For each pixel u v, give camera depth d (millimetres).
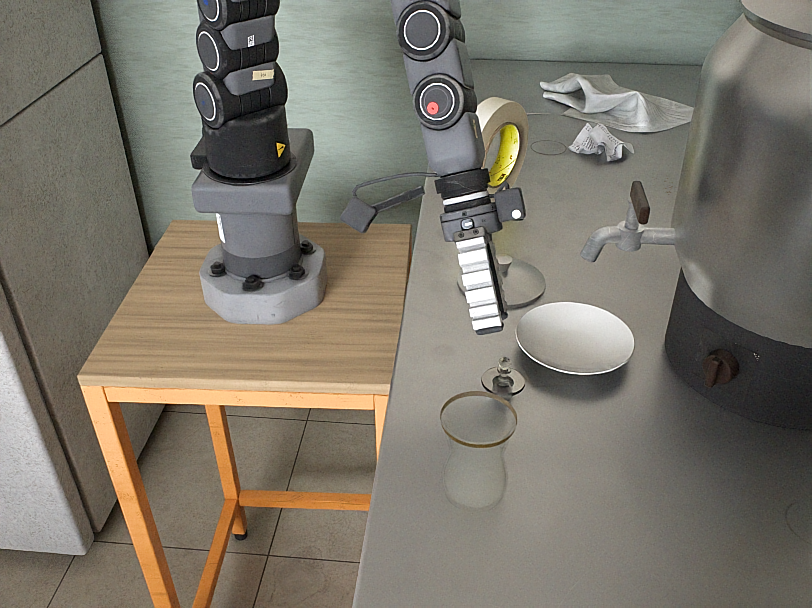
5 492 1433
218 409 1394
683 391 678
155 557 1088
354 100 1530
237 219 922
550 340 733
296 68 1504
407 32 602
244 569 1554
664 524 560
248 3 784
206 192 890
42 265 1320
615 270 840
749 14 531
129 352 928
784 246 538
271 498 1535
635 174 1036
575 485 591
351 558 1575
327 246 1130
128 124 1607
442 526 560
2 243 1203
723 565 531
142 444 1773
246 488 1729
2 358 1234
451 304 789
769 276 556
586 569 529
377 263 1091
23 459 1373
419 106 614
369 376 890
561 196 984
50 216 1337
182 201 1702
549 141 1127
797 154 504
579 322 748
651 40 1409
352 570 1551
